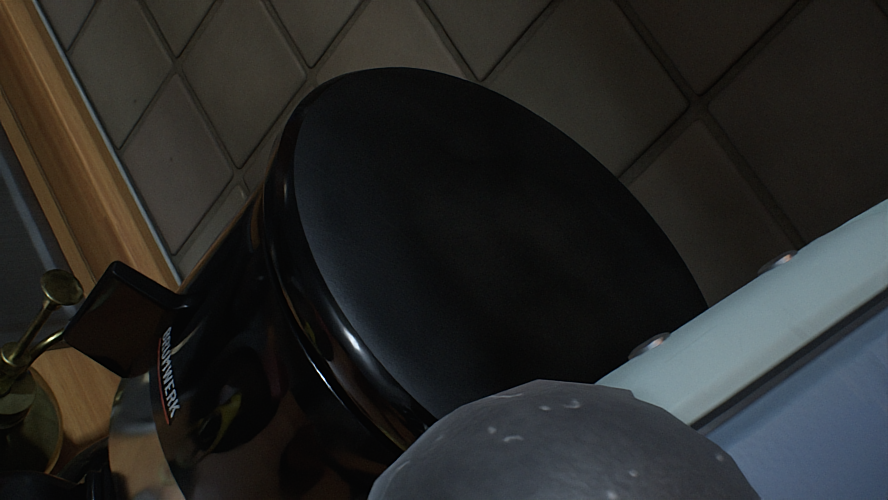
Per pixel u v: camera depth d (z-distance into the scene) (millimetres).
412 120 395
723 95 485
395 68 413
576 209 416
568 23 530
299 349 343
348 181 359
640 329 395
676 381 52
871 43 445
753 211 481
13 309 691
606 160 523
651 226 439
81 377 693
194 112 699
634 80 511
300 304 335
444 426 53
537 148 427
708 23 487
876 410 53
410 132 390
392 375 325
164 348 399
